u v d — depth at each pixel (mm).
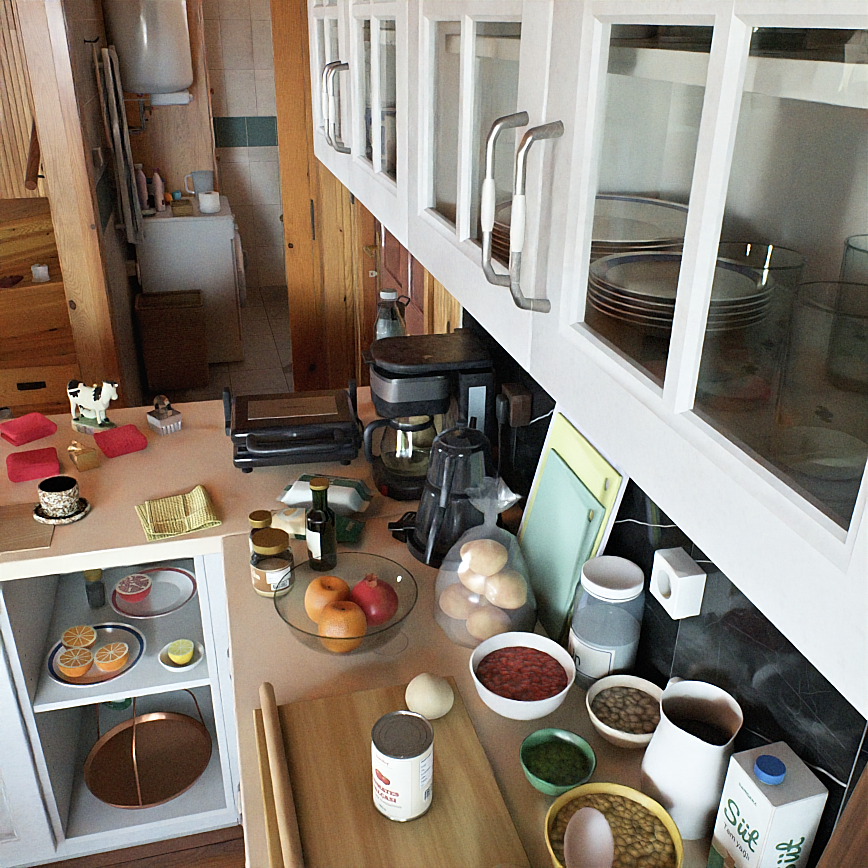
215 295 4780
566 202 597
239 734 1214
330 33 1527
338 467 1938
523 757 1132
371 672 1332
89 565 1632
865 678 356
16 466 1847
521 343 714
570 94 573
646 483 526
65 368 3827
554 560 1417
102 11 4257
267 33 5689
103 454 1982
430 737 1046
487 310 792
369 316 3448
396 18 1011
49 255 4434
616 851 973
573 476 1385
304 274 3643
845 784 888
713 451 455
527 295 689
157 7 4173
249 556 1615
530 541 1508
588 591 1238
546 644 1297
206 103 4923
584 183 580
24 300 3985
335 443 1847
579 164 579
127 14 4157
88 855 2052
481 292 804
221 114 5829
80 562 1625
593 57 546
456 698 1255
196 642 1946
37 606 1933
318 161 3336
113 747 2201
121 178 3939
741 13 393
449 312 2212
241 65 5732
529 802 1114
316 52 1681
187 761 2163
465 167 828
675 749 1023
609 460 1313
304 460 1916
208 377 4660
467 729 1201
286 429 1879
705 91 427
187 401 4484
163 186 4903
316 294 3693
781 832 901
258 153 5997
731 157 425
